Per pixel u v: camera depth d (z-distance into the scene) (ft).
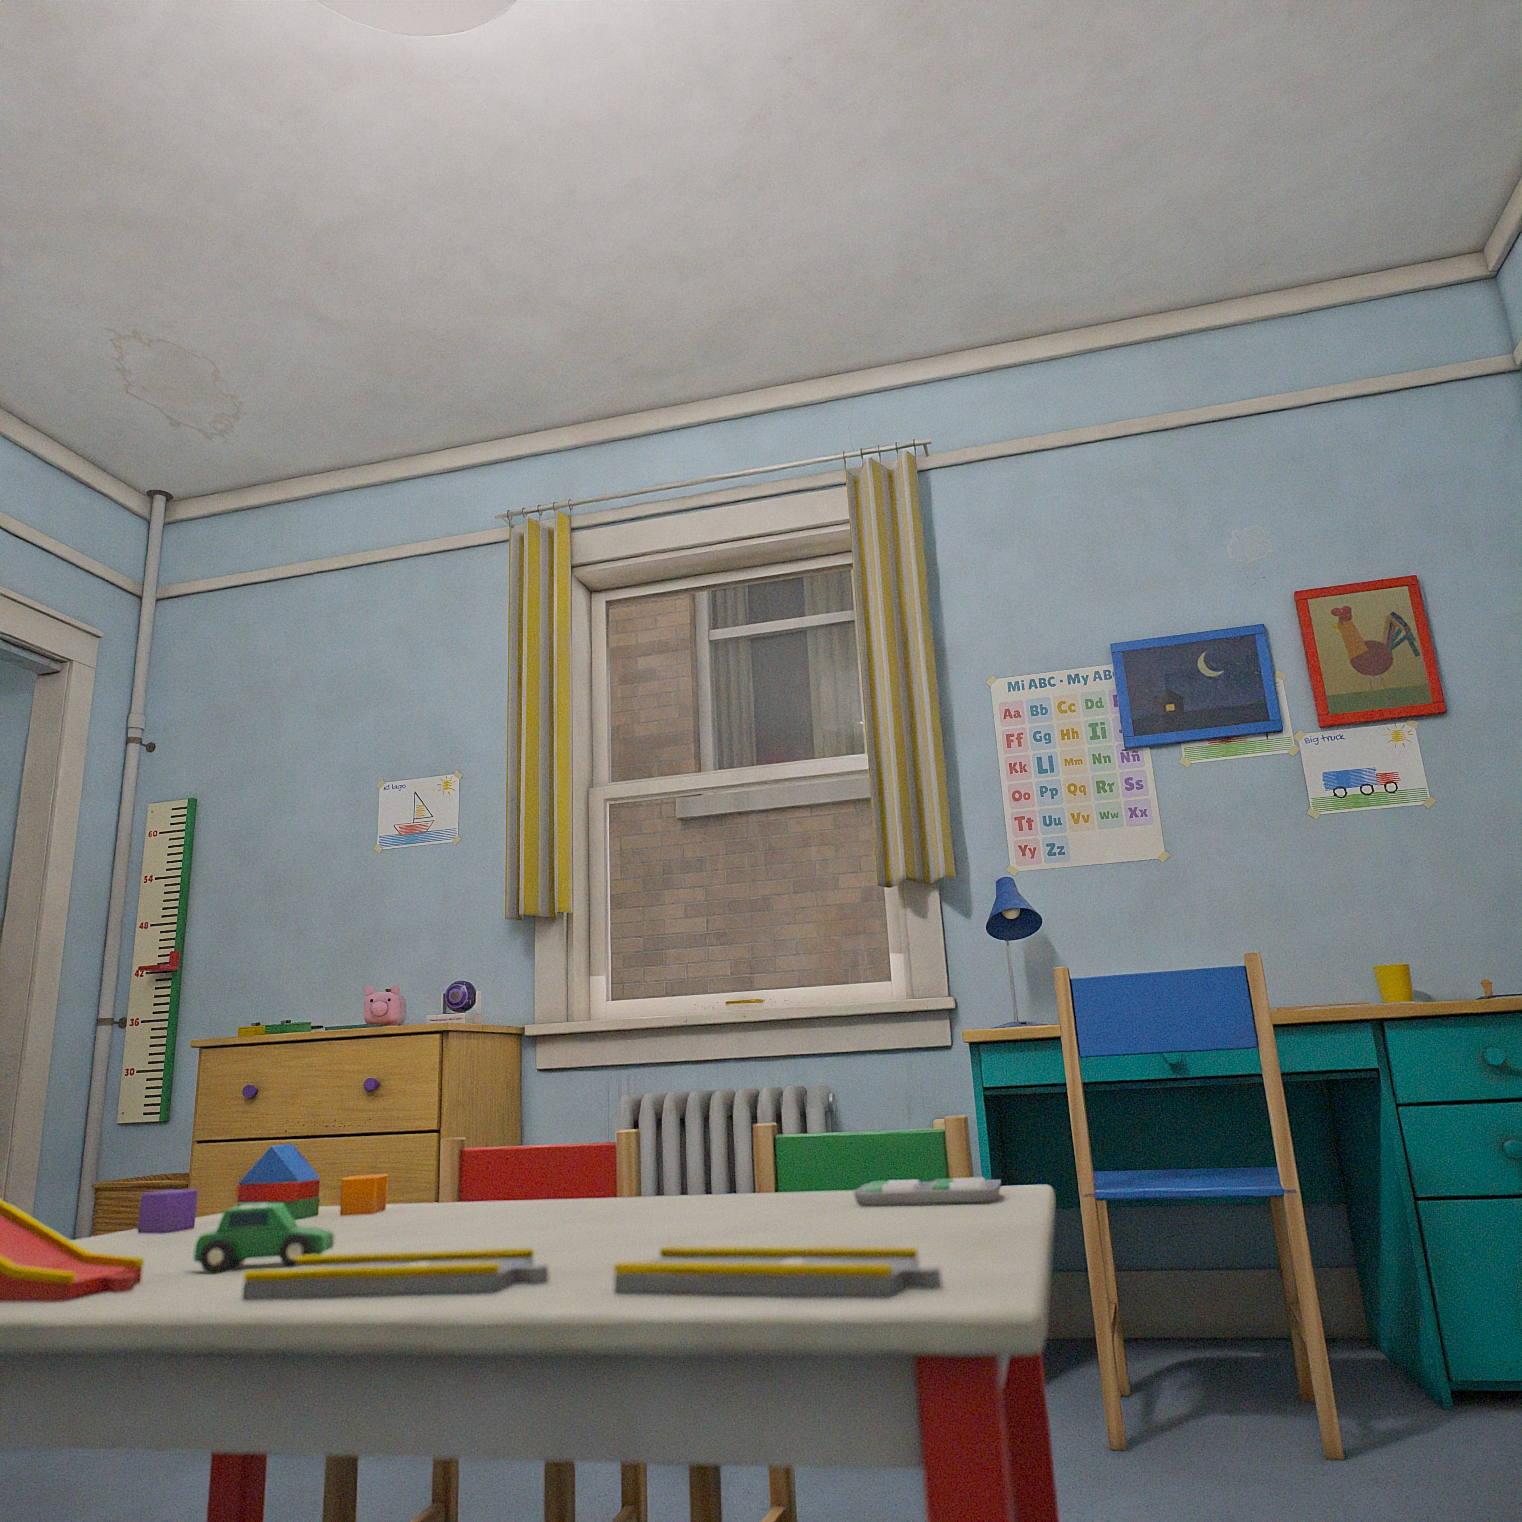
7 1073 11.002
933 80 8.309
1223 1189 6.570
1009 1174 9.322
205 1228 4.050
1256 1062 7.493
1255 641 10.058
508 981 11.035
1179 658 10.183
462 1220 3.872
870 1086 9.962
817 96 8.393
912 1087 9.874
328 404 11.797
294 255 9.695
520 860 10.761
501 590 12.178
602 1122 10.462
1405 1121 7.203
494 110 8.366
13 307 10.139
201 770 12.542
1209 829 9.811
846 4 7.682
